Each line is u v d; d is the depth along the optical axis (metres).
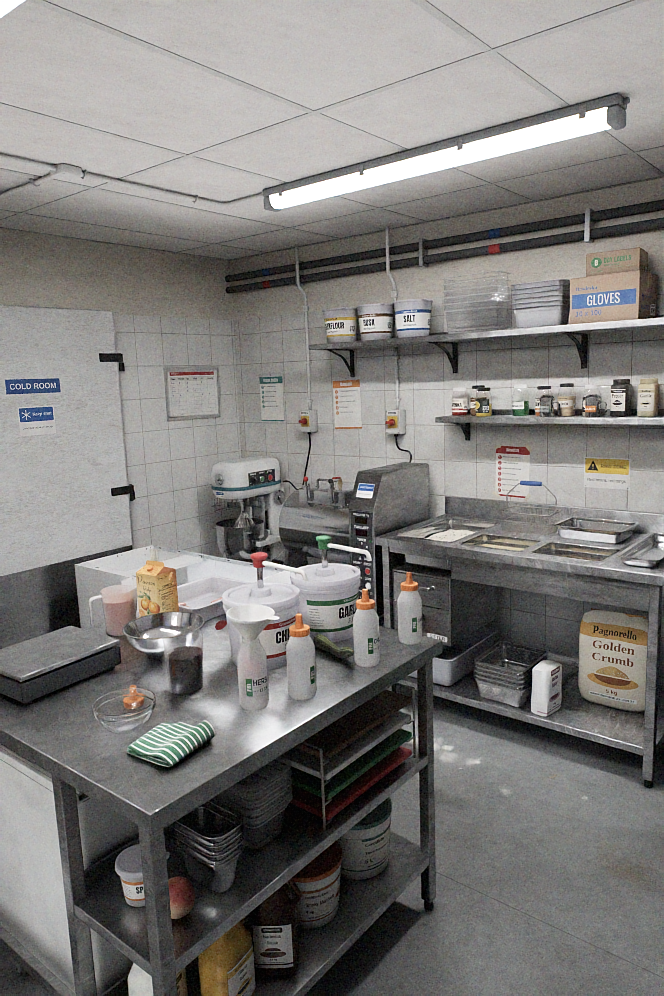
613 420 3.200
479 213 3.661
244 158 2.638
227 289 4.804
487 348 3.745
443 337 3.562
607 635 3.158
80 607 3.825
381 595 3.673
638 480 3.365
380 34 1.721
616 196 3.238
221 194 3.131
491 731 3.375
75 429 3.925
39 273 3.794
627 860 2.457
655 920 2.186
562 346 3.495
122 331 4.216
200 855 1.589
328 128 2.355
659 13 1.670
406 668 1.972
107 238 3.969
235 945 1.660
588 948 2.090
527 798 2.835
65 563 3.937
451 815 2.744
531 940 2.127
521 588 3.112
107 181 2.794
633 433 3.347
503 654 3.542
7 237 3.648
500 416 3.613
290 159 2.671
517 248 3.515
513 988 1.964
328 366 4.431
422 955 2.087
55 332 3.792
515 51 1.840
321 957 1.844
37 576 3.814
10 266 3.671
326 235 4.104
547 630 3.772
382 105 2.173
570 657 3.714
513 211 3.547
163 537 4.565
